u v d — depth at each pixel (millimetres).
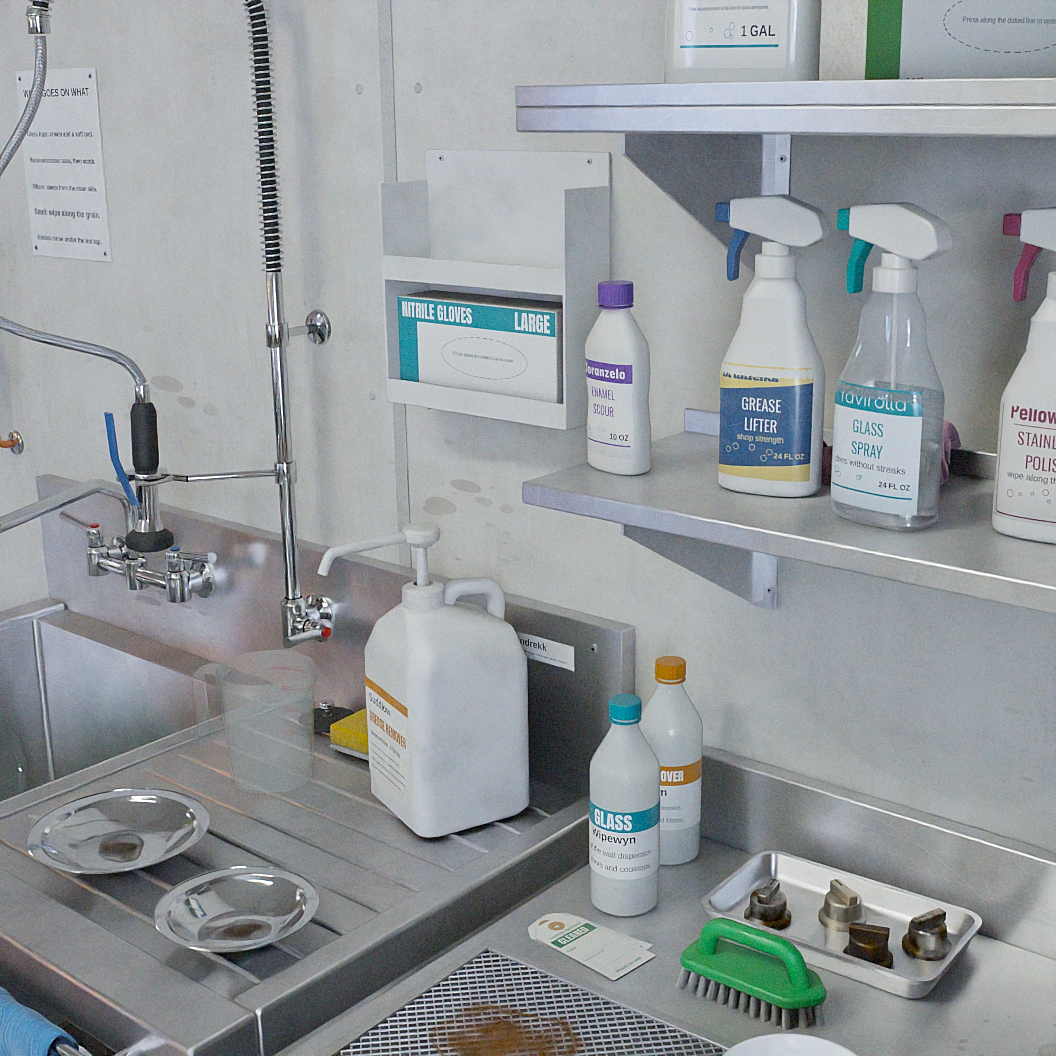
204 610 2215
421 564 1671
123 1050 1338
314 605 2025
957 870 1484
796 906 1529
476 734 1676
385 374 1892
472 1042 1306
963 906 1488
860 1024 1339
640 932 1493
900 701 1513
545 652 1783
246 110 1951
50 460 2448
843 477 1248
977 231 1352
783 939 1345
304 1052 1311
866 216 1197
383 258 1730
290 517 1958
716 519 1268
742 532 1252
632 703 1481
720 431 1350
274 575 2088
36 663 2437
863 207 1198
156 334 2184
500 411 1665
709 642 1654
